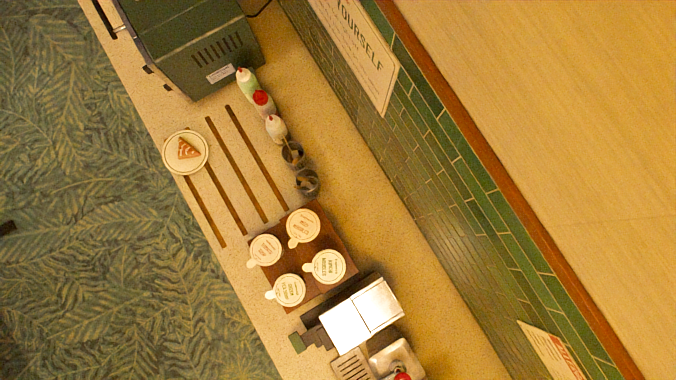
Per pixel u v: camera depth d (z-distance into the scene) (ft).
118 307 6.541
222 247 3.734
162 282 6.605
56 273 6.619
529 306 2.151
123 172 6.880
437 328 3.641
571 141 1.157
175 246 6.695
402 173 3.187
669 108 0.822
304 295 3.171
